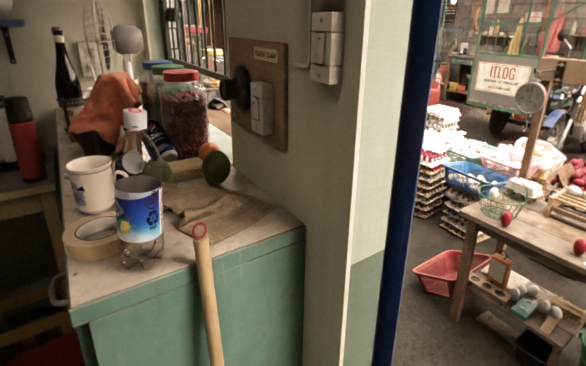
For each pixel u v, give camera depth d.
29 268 1.692
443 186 2.857
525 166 1.791
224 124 1.375
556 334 1.491
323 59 0.526
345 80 0.537
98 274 0.553
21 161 1.231
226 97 0.777
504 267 1.667
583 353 1.406
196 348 0.634
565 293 2.032
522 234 1.459
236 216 0.722
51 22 1.477
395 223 0.744
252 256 0.648
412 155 0.675
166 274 0.560
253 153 0.862
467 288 1.759
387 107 0.561
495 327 1.779
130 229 0.529
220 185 0.863
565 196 1.607
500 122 4.905
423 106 0.635
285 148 0.713
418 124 0.651
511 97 4.175
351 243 0.608
